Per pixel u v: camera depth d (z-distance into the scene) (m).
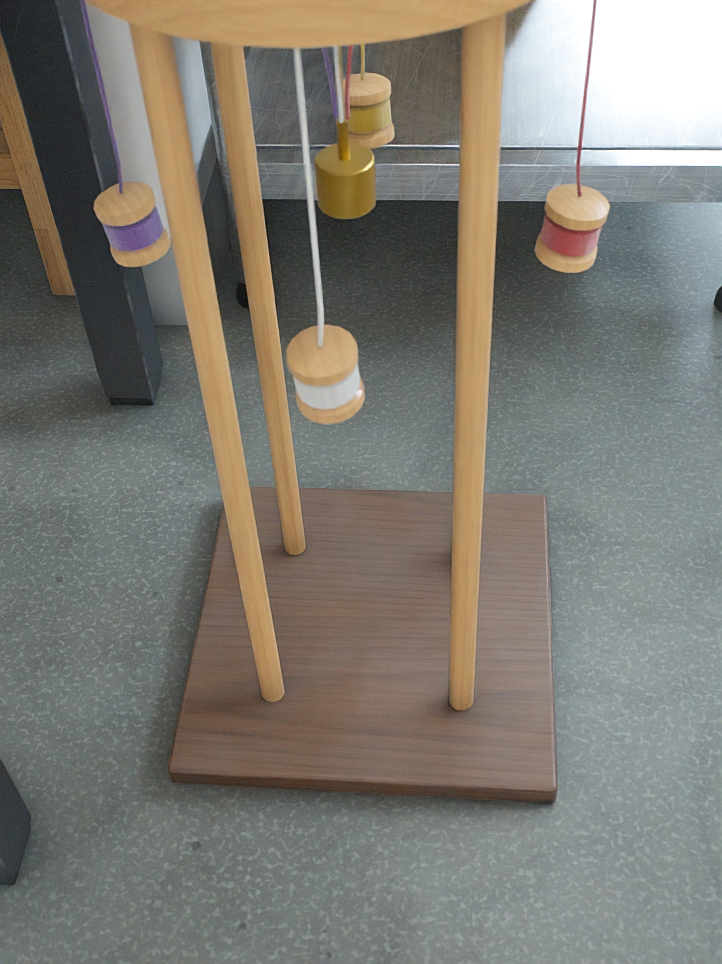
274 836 0.820
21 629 0.953
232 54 0.644
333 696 0.870
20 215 1.360
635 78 1.176
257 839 0.819
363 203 0.619
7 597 0.976
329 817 0.828
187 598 0.967
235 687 0.879
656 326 1.174
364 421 1.100
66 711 0.897
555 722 0.851
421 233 1.300
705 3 1.279
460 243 0.558
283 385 0.832
